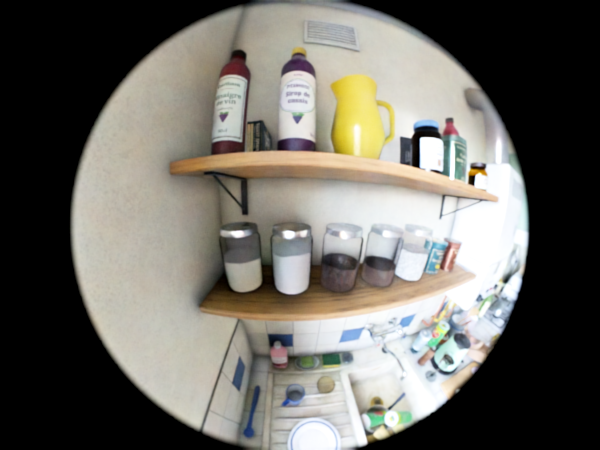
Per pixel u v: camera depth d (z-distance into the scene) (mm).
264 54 278
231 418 216
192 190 261
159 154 158
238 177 318
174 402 99
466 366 301
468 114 328
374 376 544
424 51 252
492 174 252
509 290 505
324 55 287
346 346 603
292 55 186
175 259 210
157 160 156
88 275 57
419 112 342
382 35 247
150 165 144
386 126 359
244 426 243
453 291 415
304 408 343
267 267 438
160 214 176
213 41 170
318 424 267
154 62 81
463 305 347
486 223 295
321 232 437
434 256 347
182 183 226
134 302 111
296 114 198
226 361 314
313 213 421
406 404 331
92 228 67
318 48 278
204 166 180
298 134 207
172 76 125
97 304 60
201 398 162
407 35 232
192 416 112
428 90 313
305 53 181
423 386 318
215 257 367
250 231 291
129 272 113
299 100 191
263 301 292
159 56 82
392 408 337
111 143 76
